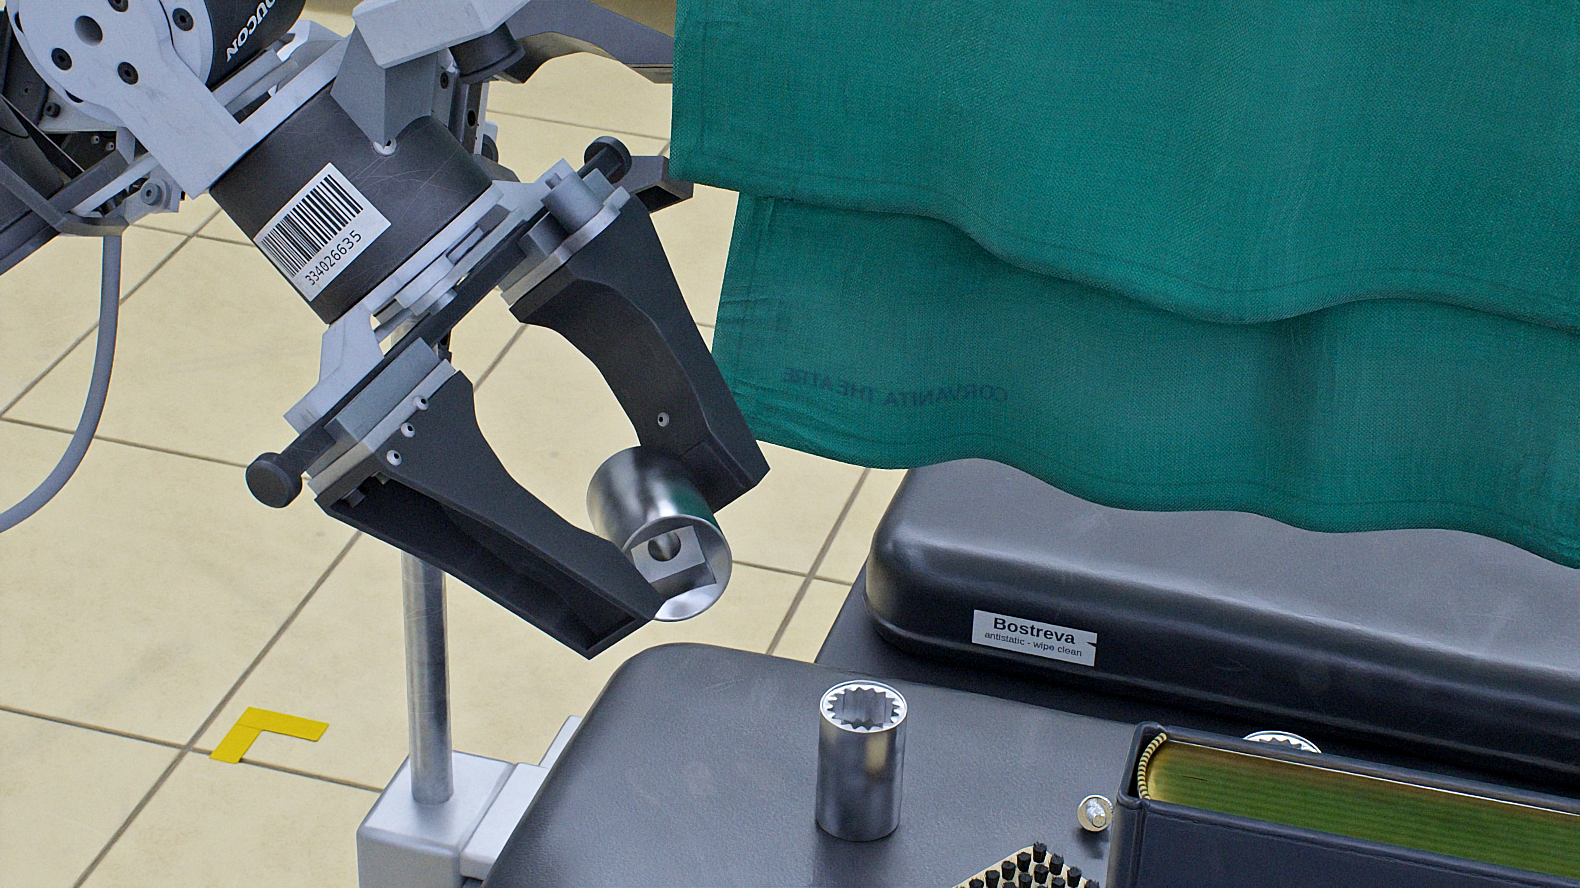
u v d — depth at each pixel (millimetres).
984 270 932
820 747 985
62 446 2802
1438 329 896
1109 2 840
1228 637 1123
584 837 992
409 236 703
